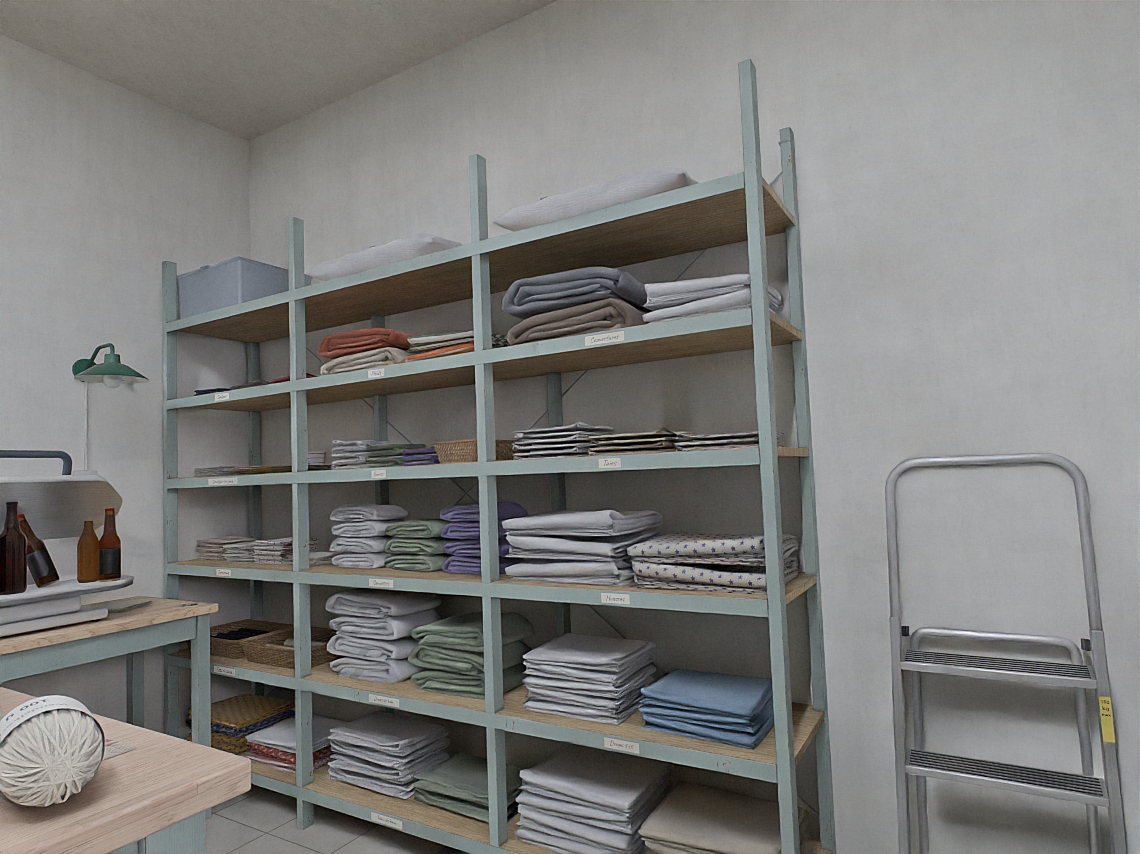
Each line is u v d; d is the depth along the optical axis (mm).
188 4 2350
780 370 1968
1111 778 1428
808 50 1954
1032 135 1673
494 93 2533
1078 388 1612
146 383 2819
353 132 2918
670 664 2113
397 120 2786
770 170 2000
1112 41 1598
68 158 2625
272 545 2707
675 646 2106
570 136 2357
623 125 2253
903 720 1642
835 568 1876
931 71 1791
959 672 1594
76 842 563
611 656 1899
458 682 2101
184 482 2728
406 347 2310
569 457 1821
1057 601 1620
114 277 2740
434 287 2389
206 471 2839
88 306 2652
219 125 3141
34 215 2518
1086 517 1556
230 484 2573
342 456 2452
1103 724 1453
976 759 1595
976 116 1735
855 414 1861
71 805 608
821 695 1838
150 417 2824
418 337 2180
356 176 2901
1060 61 1648
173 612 2342
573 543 1849
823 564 1892
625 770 1975
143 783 648
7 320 2427
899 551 1796
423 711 2051
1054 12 1658
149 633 2299
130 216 2807
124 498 2720
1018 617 1659
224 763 688
